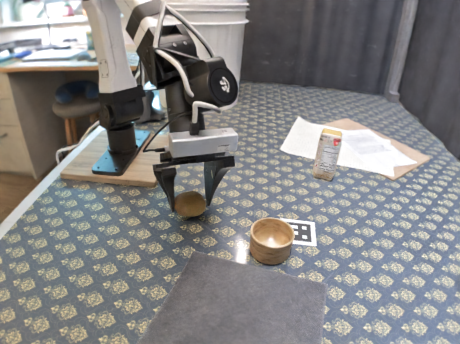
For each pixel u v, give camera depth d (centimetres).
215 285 41.6
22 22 188.3
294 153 75.9
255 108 101.3
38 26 193.5
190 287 41.1
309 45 116.9
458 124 77.2
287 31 115.4
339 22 111.6
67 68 143.9
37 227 50.1
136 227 51.8
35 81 175.2
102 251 46.7
